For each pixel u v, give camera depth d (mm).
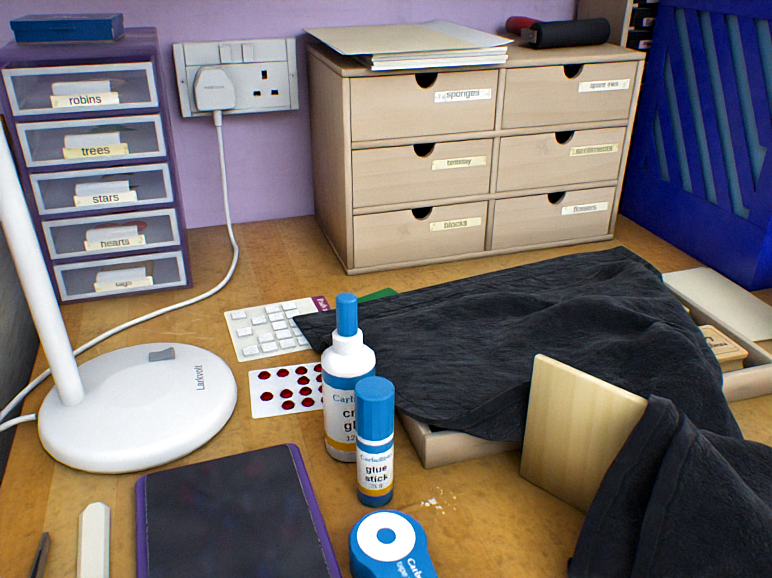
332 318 688
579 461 449
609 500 399
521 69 728
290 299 734
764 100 692
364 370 471
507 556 432
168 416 521
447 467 503
